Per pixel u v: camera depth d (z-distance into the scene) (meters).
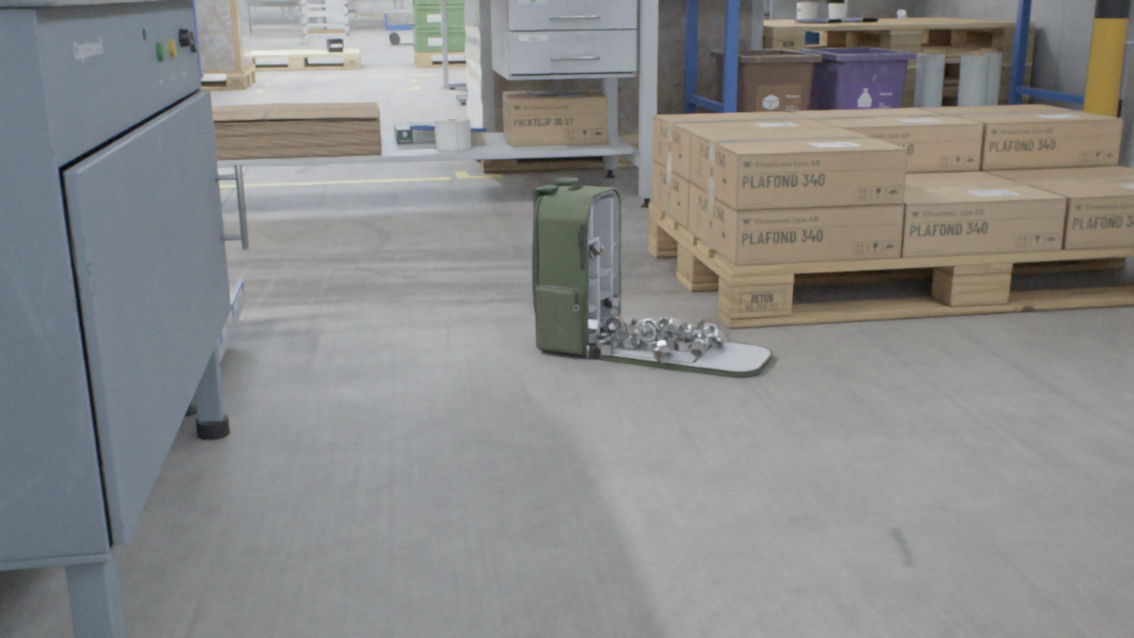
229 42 8.702
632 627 1.358
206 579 1.478
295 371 2.282
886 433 1.936
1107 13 3.862
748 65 4.035
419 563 1.514
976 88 4.274
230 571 1.498
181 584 1.467
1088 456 1.834
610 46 3.793
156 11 1.501
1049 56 4.873
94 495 1.092
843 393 2.128
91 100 1.138
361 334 2.522
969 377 2.207
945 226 2.553
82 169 1.032
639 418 2.015
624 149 3.989
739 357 2.294
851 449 1.871
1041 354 2.340
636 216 3.787
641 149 3.876
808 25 4.797
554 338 2.337
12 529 1.089
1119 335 2.460
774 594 1.428
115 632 1.159
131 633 1.356
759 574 1.477
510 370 2.275
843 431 1.947
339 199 4.148
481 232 3.563
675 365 2.261
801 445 1.889
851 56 4.070
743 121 3.001
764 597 1.421
